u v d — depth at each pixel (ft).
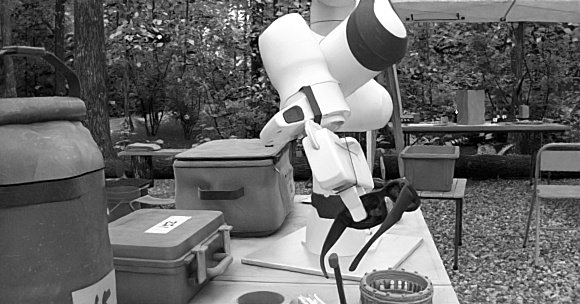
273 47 2.505
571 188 10.988
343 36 2.536
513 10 18.743
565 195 10.309
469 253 11.634
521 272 10.296
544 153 10.191
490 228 13.497
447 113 32.761
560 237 12.488
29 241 2.023
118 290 3.085
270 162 4.613
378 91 3.861
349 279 3.548
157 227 3.401
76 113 2.524
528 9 18.655
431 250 4.139
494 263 10.939
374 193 2.329
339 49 2.560
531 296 9.003
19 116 2.140
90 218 2.260
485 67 27.700
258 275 3.693
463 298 9.155
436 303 3.095
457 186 11.292
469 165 20.832
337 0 3.118
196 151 4.893
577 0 18.288
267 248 4.198
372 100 3.831
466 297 9.158
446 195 10.415
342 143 2.389
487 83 27.951
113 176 23.454
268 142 2.438
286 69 2.465
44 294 2.055
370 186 2.612
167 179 22.949
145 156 20.784
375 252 4.016
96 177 2.319
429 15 19.205
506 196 17.581
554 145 10.060
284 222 5.184
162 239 3.124
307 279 3.591
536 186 10.667
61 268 2.100
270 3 42.381
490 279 9.996
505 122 18.480
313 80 2.427
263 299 2.978
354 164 2.445
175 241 3.079
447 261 11.129
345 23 2.552
